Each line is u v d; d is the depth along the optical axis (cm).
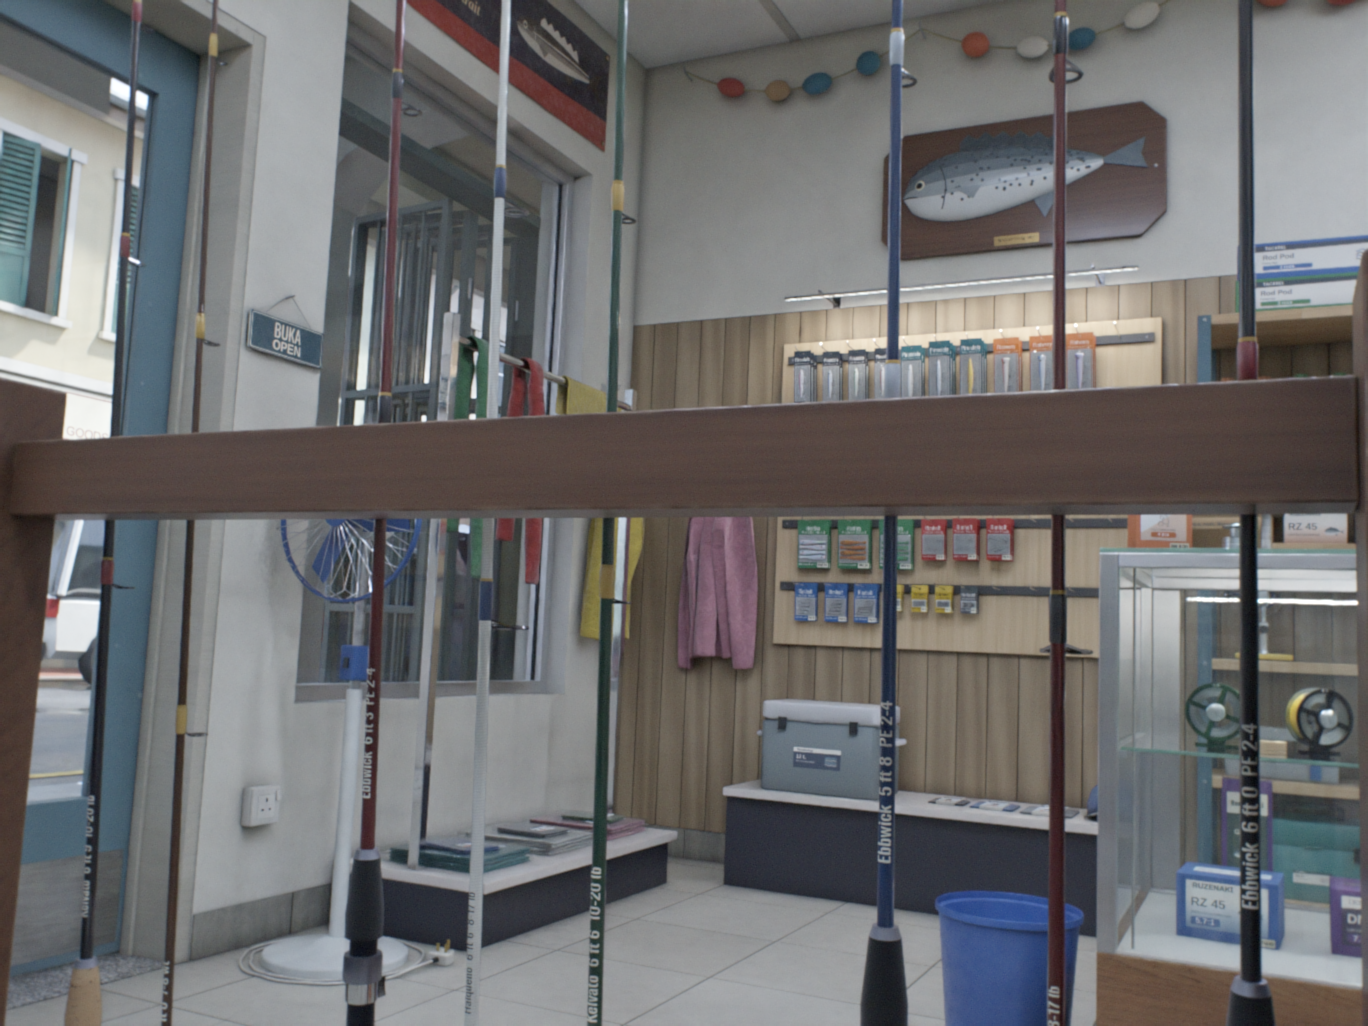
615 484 72.9
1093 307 376.8
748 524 409.7
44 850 251.5
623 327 442.8
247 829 279.6
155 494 90.2
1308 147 354.9
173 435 90.1
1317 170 353.2
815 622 402.7
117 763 267.5
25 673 98.6
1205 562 184.5
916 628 387.6
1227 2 369.6
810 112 427.5
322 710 301.9
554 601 410.4
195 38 281.4
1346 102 351.8
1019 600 374.4
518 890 300.0
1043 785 367.1
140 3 103.0
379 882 85.8
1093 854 328.4
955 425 64.1
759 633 413.4
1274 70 361.5
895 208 71.8
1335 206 350.0
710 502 70.0
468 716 356.4
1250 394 58.0
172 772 268.0
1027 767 369.7
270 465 85.4
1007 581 376.7
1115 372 369.6
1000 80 398.3
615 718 382.1
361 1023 84.6
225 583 274.2
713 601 410.1
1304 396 57.0
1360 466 55.2
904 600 390.3
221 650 273.1
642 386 444.8
